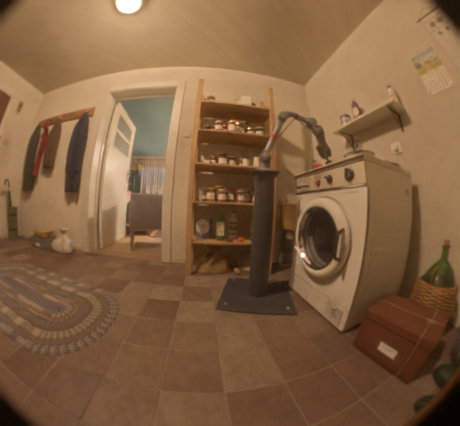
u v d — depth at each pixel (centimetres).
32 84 100.0
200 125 162.0
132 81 155.1
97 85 149.0
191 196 131.4
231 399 28.0
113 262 135.2
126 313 67.3
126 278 108.3
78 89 144.9
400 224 55.9
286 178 174.4
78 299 64.6
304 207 93.7
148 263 148.5
